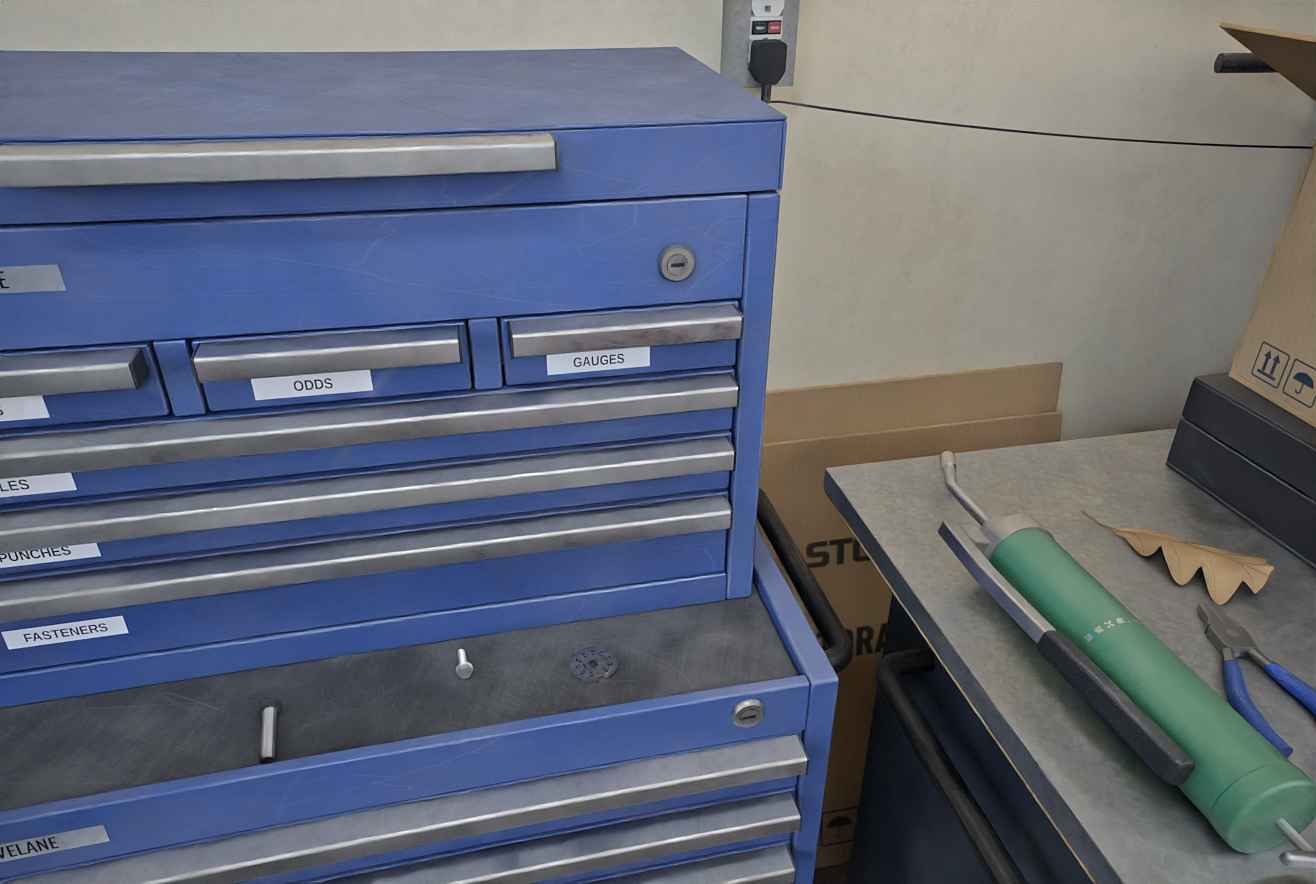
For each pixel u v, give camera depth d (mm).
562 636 786
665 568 794
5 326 586
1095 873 567
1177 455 913
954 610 740
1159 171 1251
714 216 649
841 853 1525
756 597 831
